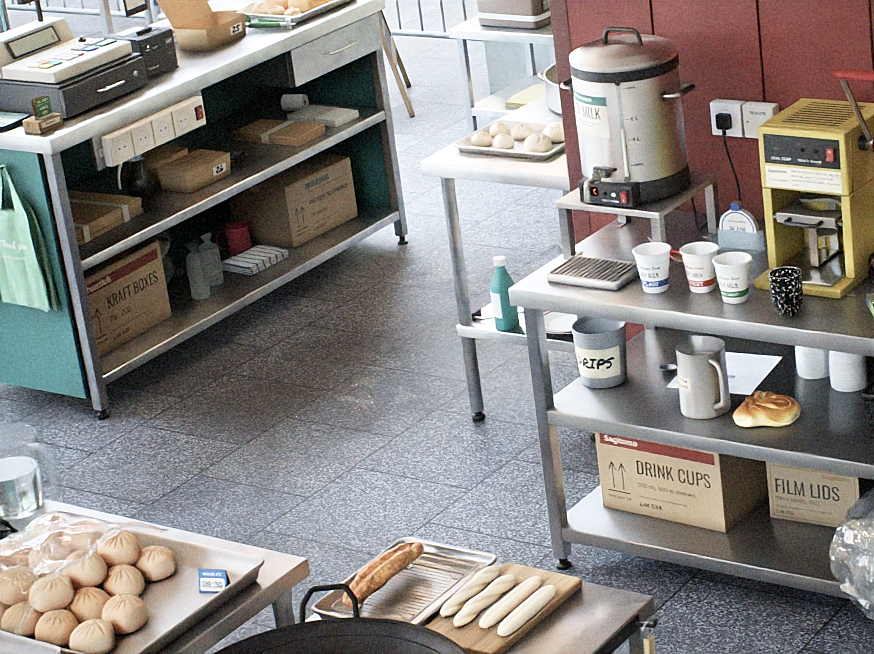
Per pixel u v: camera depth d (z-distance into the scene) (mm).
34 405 6930
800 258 5252
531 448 6276
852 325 4917
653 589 5459
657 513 5538
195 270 7542
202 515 6093
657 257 5169
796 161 5076
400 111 9515
